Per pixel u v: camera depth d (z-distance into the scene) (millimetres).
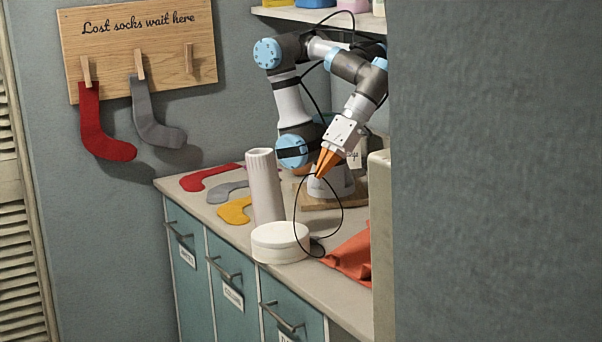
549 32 157
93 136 2262
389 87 209
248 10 2436
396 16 200
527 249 175
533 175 169
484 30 173
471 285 195
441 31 186
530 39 162
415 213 210
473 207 188
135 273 2457
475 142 183
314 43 1995
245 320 2025
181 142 2399
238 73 2469
